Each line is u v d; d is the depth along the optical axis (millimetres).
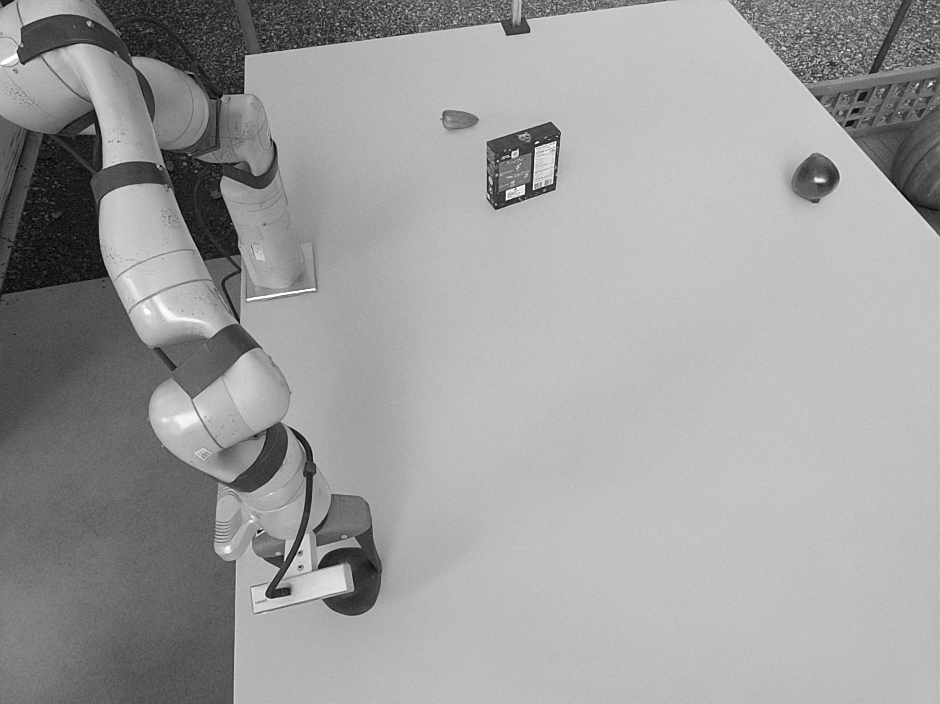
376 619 843
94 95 529
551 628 828
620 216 1269
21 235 2453
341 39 3213
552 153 1248
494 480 951
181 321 528
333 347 1107
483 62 1612
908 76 1913
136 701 1498
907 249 1189
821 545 878
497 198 1272
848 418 989
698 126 1428
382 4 3407
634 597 847
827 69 2897
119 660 1552
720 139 1398
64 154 2742
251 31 2338
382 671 806
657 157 1371
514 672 800
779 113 1444
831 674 786
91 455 1882
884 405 1000
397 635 830
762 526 896
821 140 1383
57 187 2614
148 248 527
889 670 786
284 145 1444
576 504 925
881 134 2058
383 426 1012
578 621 832
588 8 3290
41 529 1754
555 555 883
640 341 1090
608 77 1553
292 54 1668
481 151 1405
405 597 858
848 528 890
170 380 537
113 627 1597
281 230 1093
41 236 2451
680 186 1314
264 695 795
